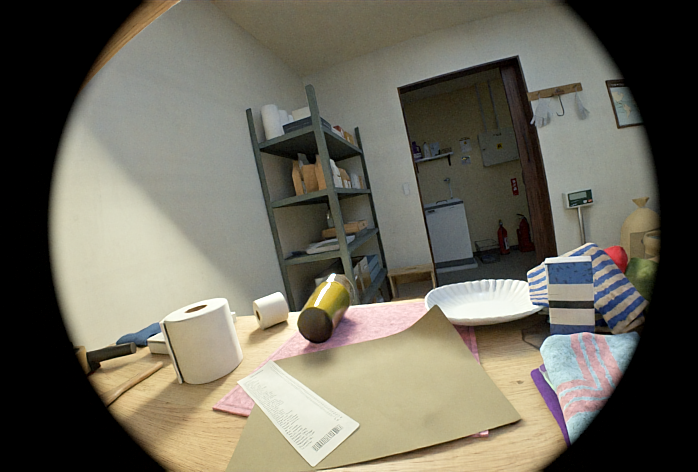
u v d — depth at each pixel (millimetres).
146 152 919
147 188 906
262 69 1847
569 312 307
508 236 3781
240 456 246
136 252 828
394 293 2357
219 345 424
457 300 489
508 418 225
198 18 1260
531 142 2197
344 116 2496
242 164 1469
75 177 661
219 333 428
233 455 248
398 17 1920
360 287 1750
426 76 2259
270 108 1594
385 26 2010
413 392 298
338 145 2045
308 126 1475
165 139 1009
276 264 1607
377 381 333
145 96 934
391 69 2330
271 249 1587
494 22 2045
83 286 642
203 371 405
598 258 355
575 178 2030
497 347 348
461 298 493
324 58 2310
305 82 2560
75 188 659
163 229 945
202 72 1260
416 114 3930
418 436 234
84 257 662
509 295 464
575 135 1990
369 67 2380
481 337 383
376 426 258
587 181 2005
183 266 1001
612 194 1955
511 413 230
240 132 1498
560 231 2110
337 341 468
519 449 191
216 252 1180
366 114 2439
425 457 212
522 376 280
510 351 331
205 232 1140
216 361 416
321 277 1633
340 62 2436
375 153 2459
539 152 2081
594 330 290
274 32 1807
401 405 281
